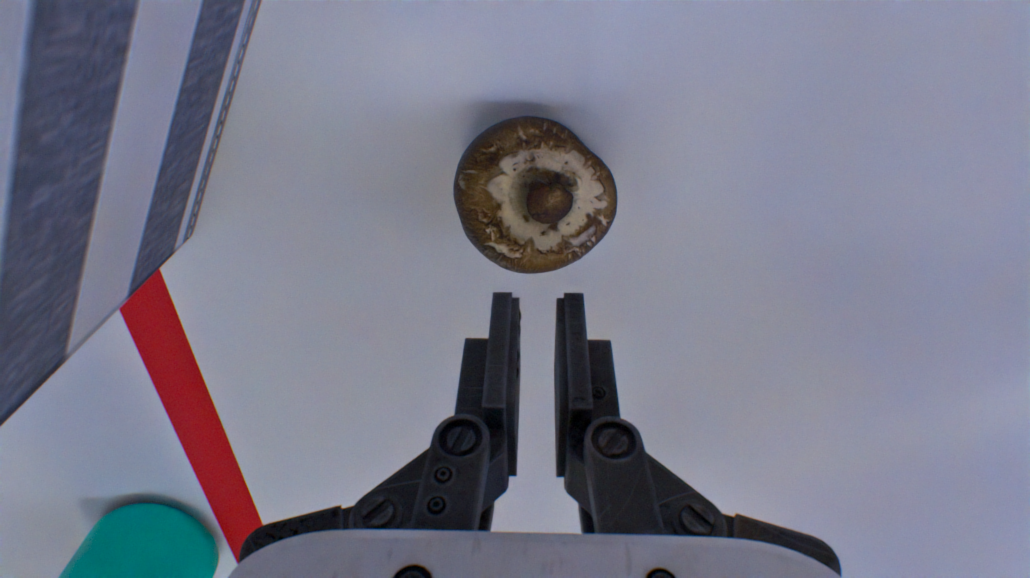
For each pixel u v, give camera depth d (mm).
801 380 299
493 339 142
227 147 235
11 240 124
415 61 219
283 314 276
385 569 88
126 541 312
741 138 235
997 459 330
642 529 107
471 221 210
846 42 216
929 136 235
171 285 268
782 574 87
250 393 301
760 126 232
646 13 211
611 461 119
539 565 88
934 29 214
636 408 308
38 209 129
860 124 232
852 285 270
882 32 215
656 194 247
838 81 224
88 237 159
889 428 317
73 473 331
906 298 274
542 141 209
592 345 151
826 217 253
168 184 201
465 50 217
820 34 215
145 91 154
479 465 118
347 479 334
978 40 216
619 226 254
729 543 92
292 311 275
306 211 250
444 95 226
